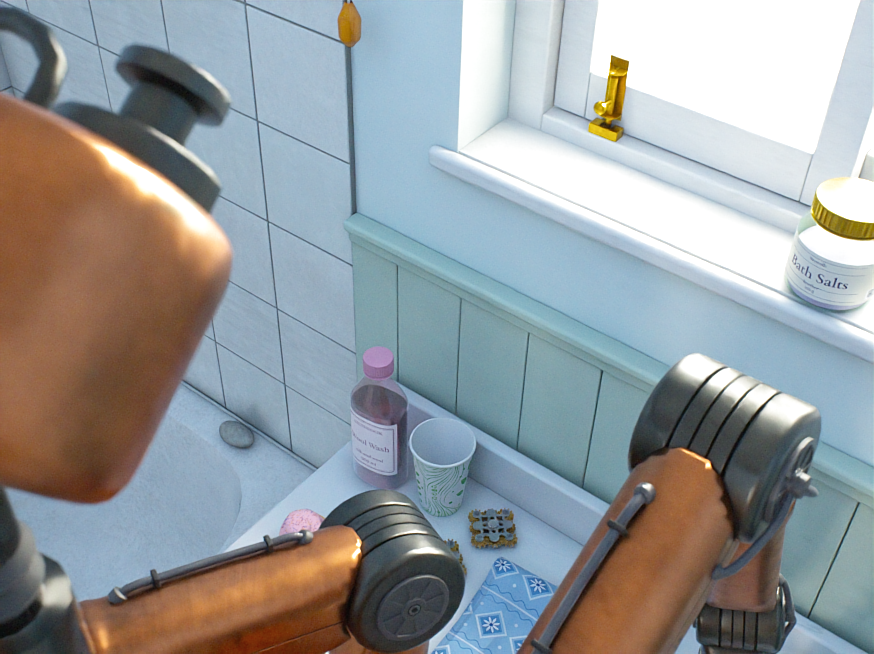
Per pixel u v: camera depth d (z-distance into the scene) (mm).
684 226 1038
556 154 1130
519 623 1200
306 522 1244
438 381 1352
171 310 322
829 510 1050
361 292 1356
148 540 2000
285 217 1382
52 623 411
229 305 1594
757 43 992
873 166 1005
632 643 601
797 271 941
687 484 625
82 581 2002
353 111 1205
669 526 618
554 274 1139
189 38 1310
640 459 660
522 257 1156
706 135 1060
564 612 610
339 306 1410
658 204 1065
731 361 1047
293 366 1569
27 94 368
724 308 1018
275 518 1316
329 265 1376
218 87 350
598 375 1158
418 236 1248
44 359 290
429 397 1384
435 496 1291
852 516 1039
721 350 1048
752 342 1019
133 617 708
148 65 340
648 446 653
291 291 1465
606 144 1119
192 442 1766
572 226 1063
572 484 1269
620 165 1117
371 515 797
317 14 1145
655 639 607
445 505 1305
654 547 615
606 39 1093
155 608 715
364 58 1149
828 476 1020
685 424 640
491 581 1226
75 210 292
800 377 1004
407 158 1189
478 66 1094
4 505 379
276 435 1719
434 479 1265
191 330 337
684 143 1081
